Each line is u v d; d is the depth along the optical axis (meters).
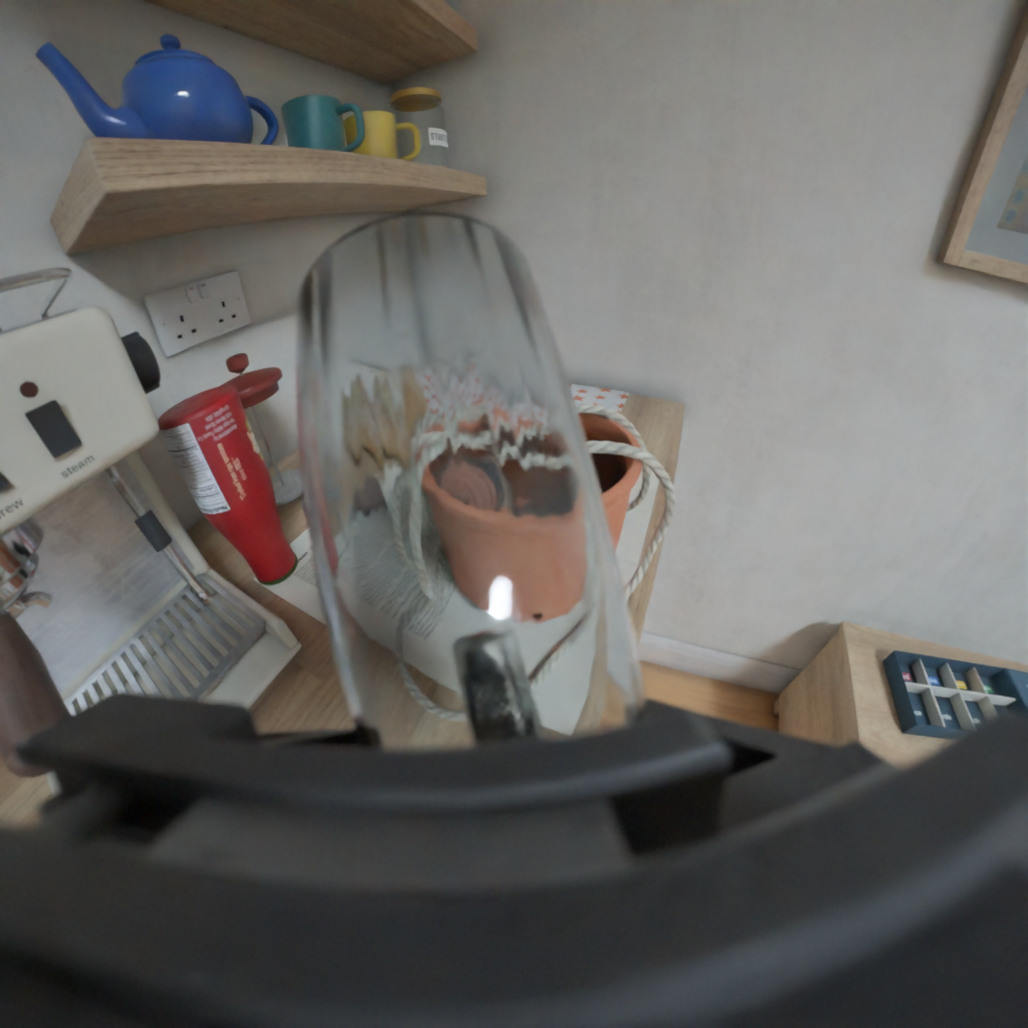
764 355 0.586
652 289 0.610
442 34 0.355
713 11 0.290
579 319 0.704
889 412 0.517
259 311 0.482
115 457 0.150
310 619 0.338
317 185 0.313
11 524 0.106
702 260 0.539
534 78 0.435
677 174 0.465
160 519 0.267
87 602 0.210
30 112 0.158
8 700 0.077
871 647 0.686
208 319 0.404
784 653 0.971
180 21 0.214
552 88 0.439
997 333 0.350
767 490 0.734
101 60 0.180
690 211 0.496
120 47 0.187
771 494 0.734
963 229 0.299
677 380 0.694
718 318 0.588
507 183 0.579
